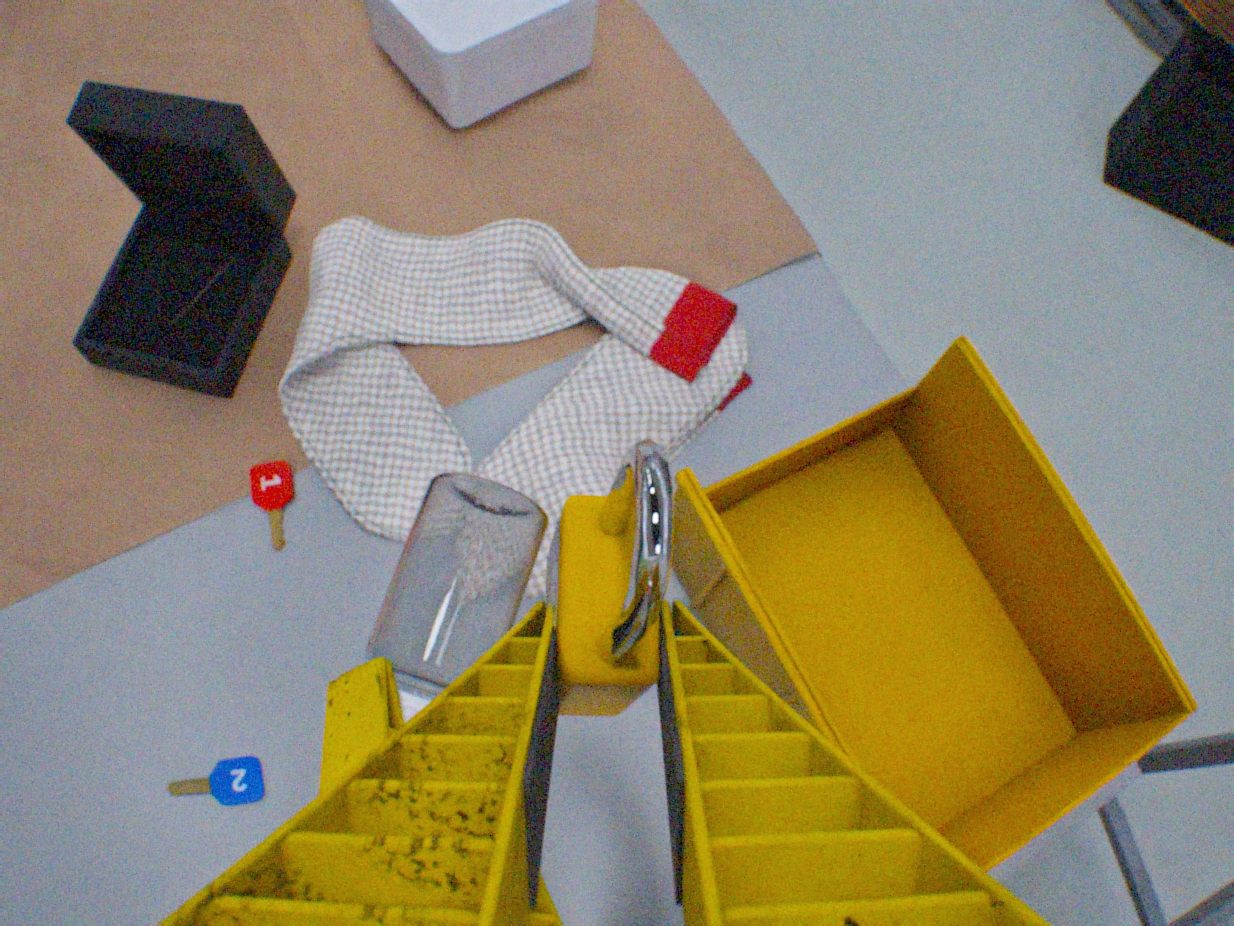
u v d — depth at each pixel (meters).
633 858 0.409
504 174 0.538
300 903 0.091
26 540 0.432
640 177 0.547
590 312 0.491
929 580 0.467
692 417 0.481
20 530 0.433
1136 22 1.929
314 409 0.468
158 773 0.400
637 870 0.407
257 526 0.448
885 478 0.485
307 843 0.103
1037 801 0.368
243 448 0.461
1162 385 1.548
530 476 0.449
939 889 0.101
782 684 0.374
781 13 1.786
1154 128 1.540
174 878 0.384
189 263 0.476
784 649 0.351
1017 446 0.400
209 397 0.469
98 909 0.374
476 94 0.522
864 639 0.452
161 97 0.394
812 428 0.497
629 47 0.583
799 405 0.502
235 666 0.423
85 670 0.413
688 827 0.114
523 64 0.526
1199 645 1.373
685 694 0.159
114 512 0.442
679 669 0.156
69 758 0.397
